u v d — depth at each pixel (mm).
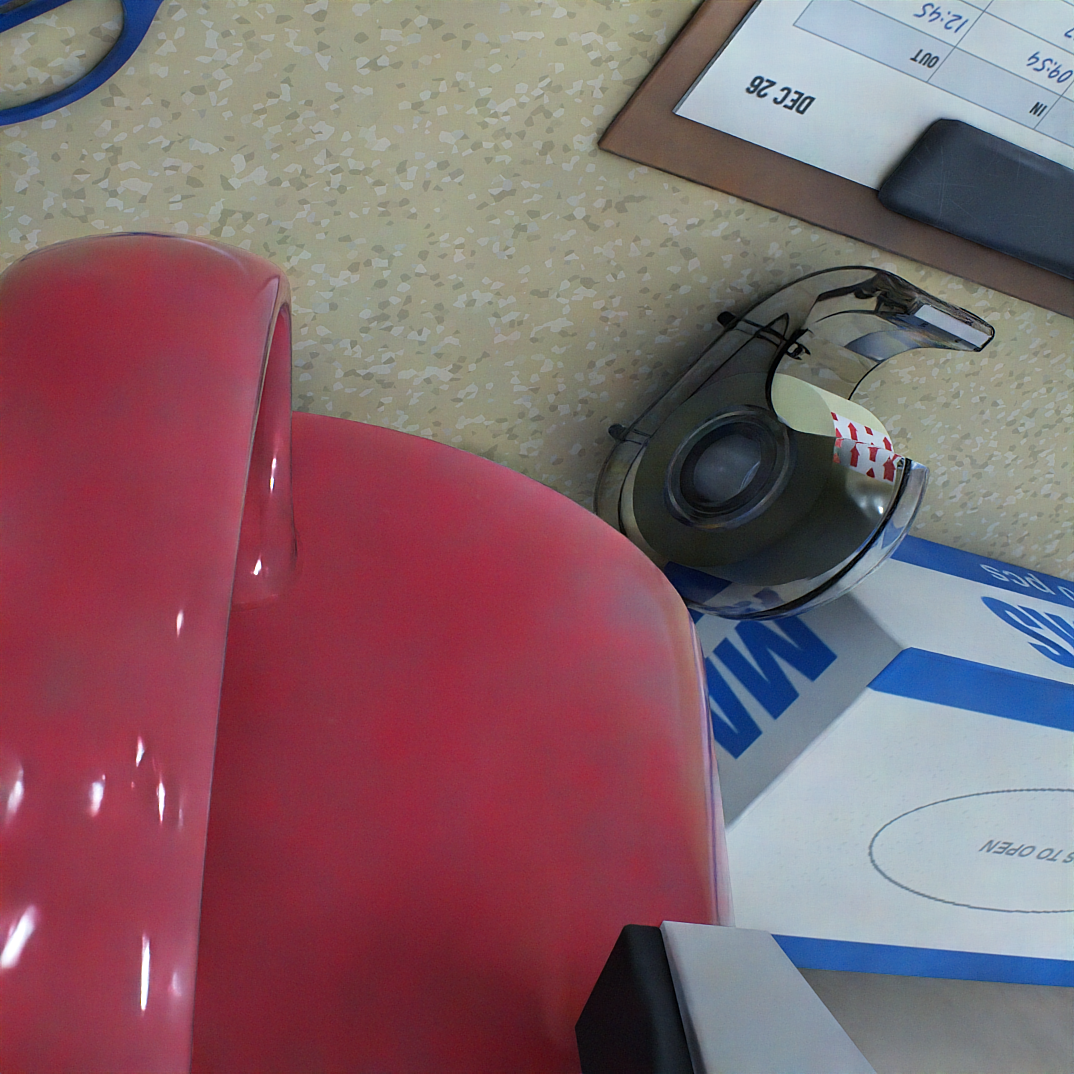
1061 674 469
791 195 432
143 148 375
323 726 122
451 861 117
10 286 97
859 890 493
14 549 78
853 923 503
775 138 418
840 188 436
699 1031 98
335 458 143
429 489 144
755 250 443
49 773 73
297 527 136
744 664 469
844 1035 99
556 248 424
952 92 426
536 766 128
